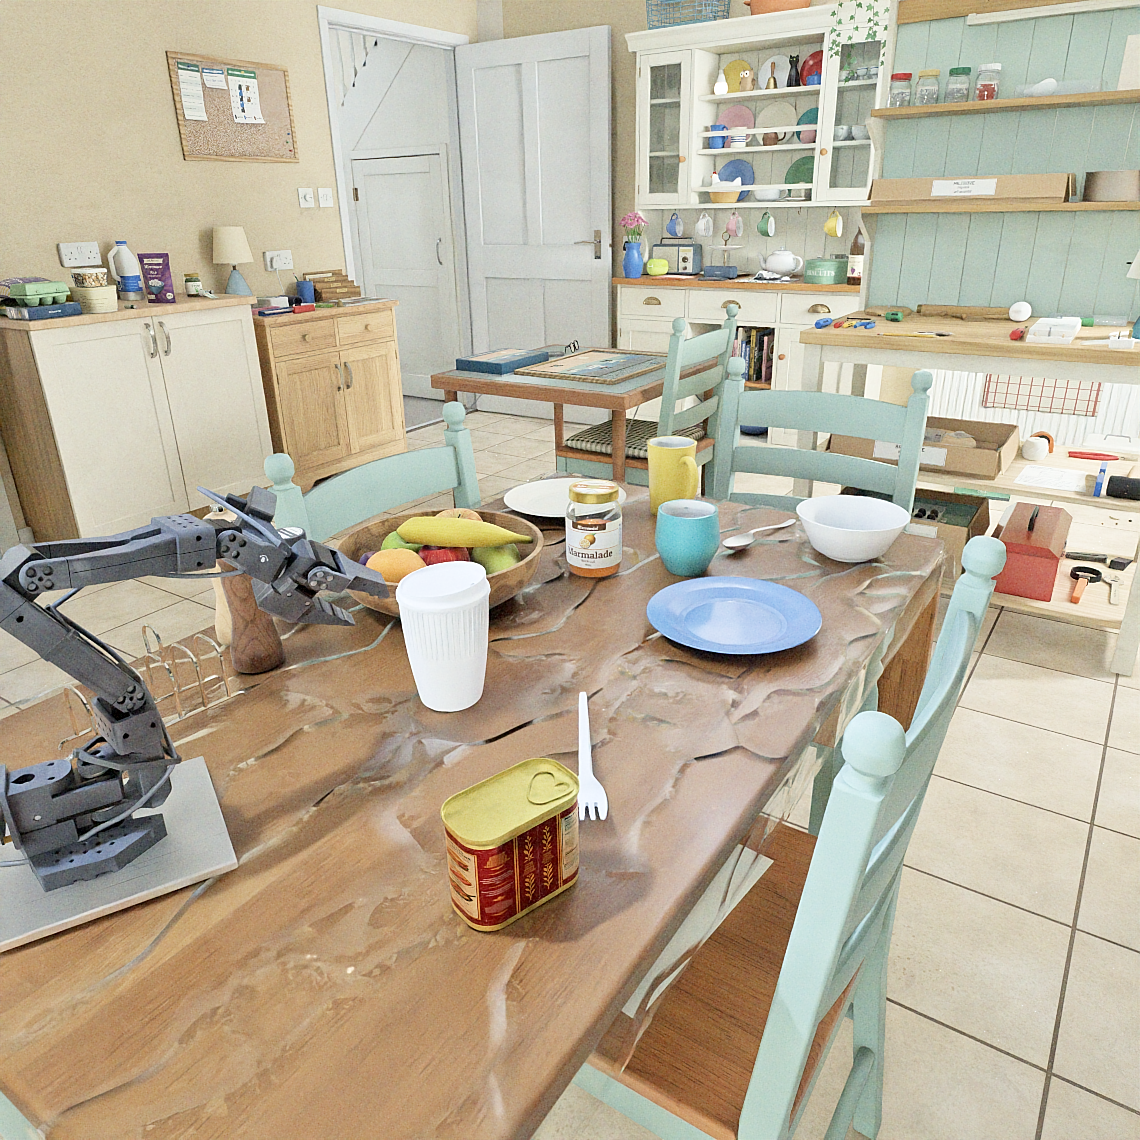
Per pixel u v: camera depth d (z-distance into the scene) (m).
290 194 4.073
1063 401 3.770
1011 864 1.701
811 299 3.900
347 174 5.615
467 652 0.843
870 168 3.716
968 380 3.961
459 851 0.591
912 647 1.376
